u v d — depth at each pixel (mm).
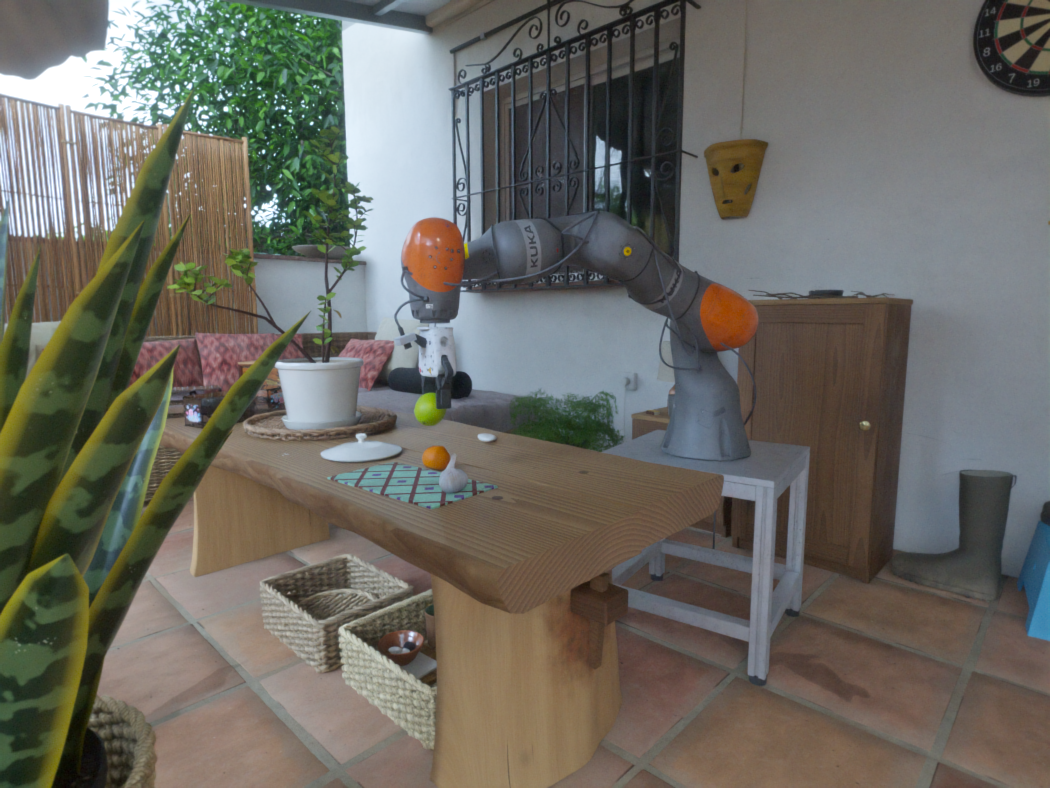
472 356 3831
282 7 3135
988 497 1799
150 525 765
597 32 2811
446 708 1117
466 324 3843
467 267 1332
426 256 1183
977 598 1869
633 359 2993
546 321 3369
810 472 2050
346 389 1679
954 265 2058
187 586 1957
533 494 1132
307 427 1642
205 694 1397
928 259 2108
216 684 1435
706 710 1340
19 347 686
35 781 623
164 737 1256
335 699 1380
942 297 2090
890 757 1197
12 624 524
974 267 2021
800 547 1721
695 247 2710
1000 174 1952
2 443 457
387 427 1768
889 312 1873
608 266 1323
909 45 2090
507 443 1588
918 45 2072
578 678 1162
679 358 1630
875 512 1956
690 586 1954
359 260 4643
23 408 455
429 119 3911
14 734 575
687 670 1491
